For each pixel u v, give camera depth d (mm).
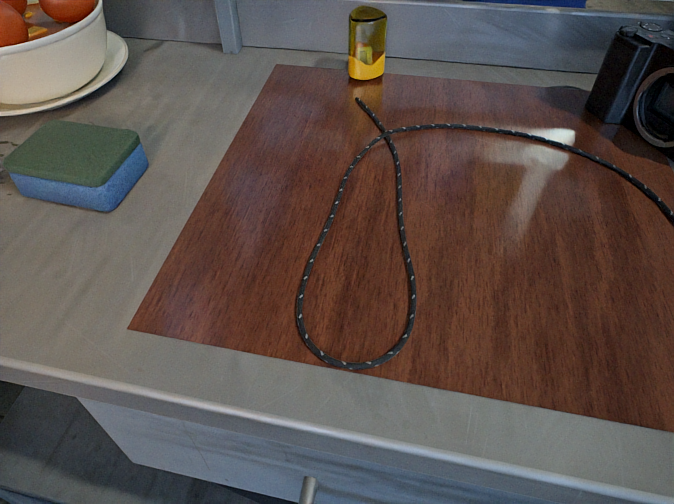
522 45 493
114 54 520
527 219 352
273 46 553
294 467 310
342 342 284
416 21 499
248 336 288
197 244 342
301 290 306
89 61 462
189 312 301
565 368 269
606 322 290
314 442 261
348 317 296
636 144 412
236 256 333
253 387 267
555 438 244
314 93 482
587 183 378
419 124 440
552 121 439
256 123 447
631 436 244
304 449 283
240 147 421
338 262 327
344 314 298
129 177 377
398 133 430
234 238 345
